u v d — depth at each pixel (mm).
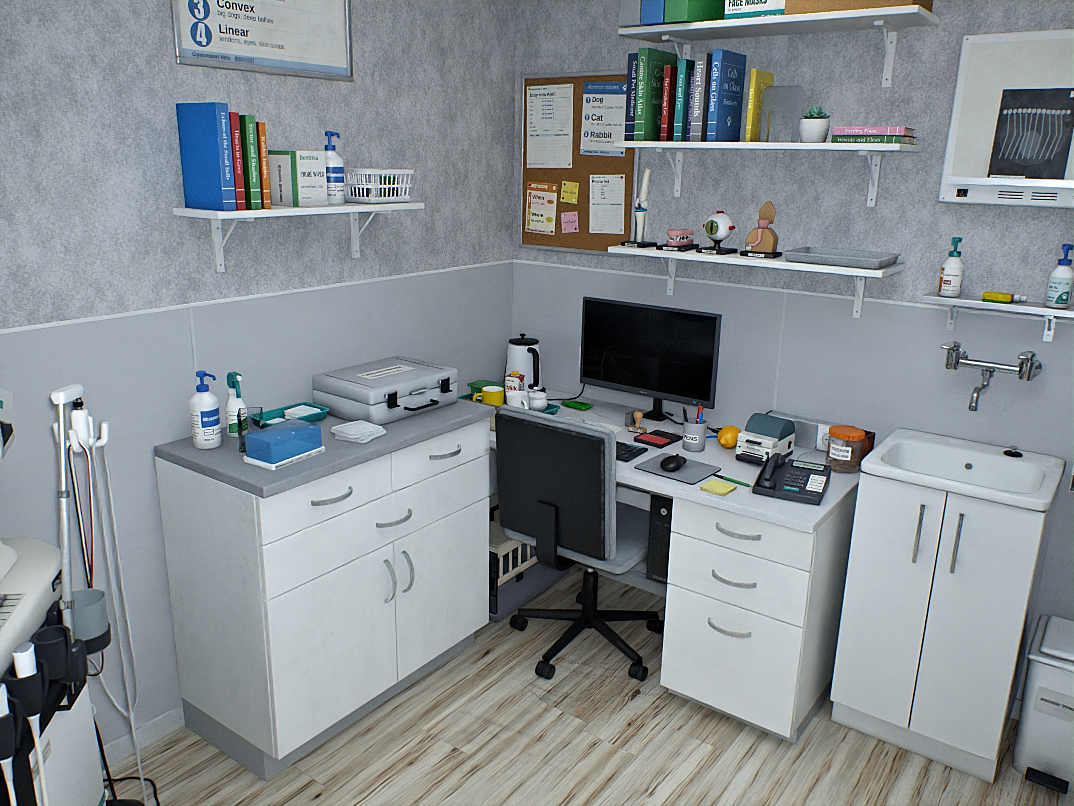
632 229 3060
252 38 2318
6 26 1843
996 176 2296
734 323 2917
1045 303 2298
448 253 3113
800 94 2514
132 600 2328
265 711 2234
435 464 2550
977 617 2243
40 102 1924
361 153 2701
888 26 2356
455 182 3076
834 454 2571
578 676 2811
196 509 2224
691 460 2660
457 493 2661
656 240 3031
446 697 2688
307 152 2373
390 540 2449
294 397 2653
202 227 2302
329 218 2644
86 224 2054
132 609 2333
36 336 2003
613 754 2447
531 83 3188
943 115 2414
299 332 2624
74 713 1678
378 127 2738
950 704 2334
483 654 2923
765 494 2392
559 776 2356
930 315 2541
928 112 2435
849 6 2280
